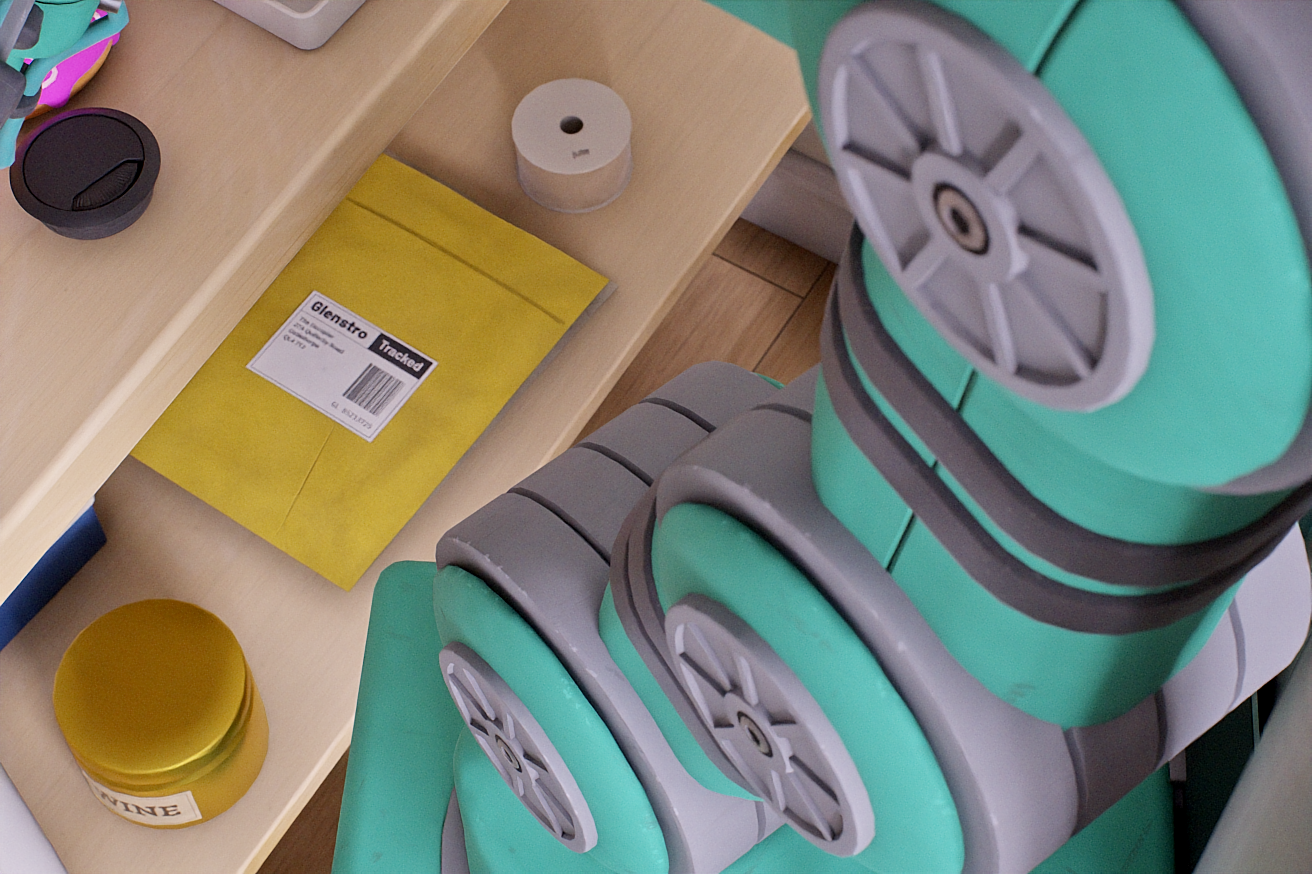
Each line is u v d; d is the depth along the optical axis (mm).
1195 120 266
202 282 957
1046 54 276
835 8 310
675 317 1976
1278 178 267
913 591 439
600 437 677
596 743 627
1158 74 266
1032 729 449
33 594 1466
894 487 416
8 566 914
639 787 631
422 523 1513
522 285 1576
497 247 1593
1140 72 267
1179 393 294
